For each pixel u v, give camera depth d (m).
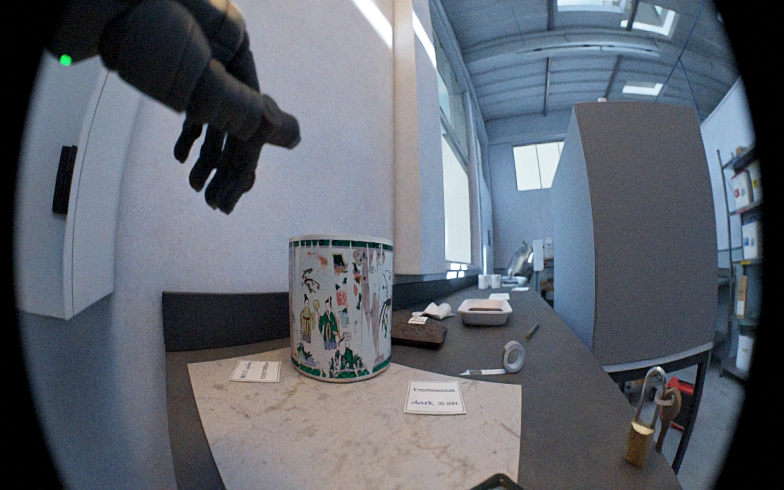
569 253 0.808
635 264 0.373
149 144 0.196
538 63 2.614
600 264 0.458
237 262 0.361
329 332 0.266
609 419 0.105
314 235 0.274
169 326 0.221
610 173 0.437
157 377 0.194
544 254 3.721
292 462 0.123
